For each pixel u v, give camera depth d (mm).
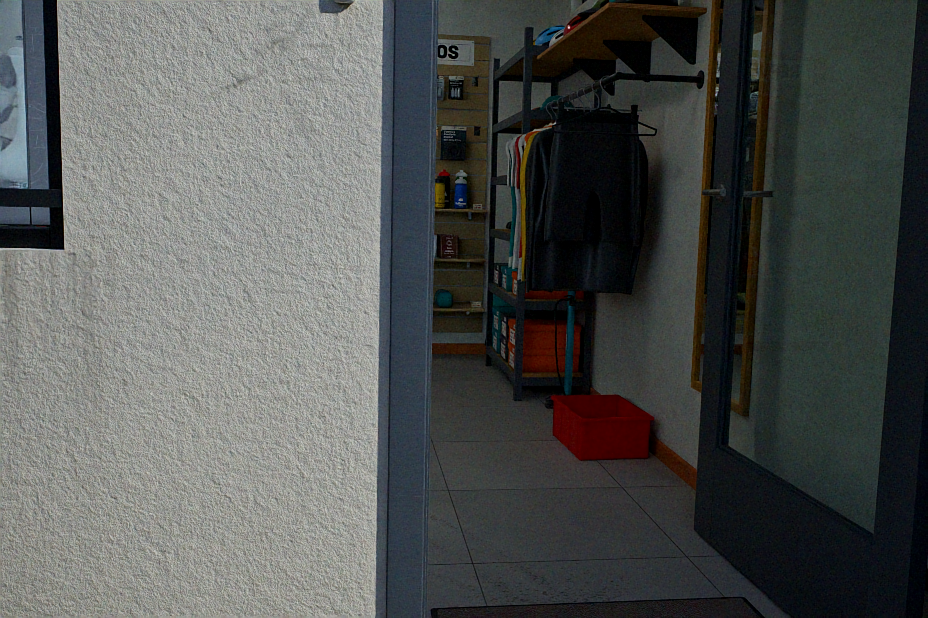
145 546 1290
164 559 1296
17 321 1228
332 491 1317
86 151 1213
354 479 1319
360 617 1346
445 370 5133
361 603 1344
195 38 1214
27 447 1251
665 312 3418
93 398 1254
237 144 1238
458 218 5584
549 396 4301
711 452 2562
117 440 1266
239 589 1316
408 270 1279
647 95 3647
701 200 3020
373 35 1244
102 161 1217
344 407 1304
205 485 1290
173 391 1268
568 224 3324
